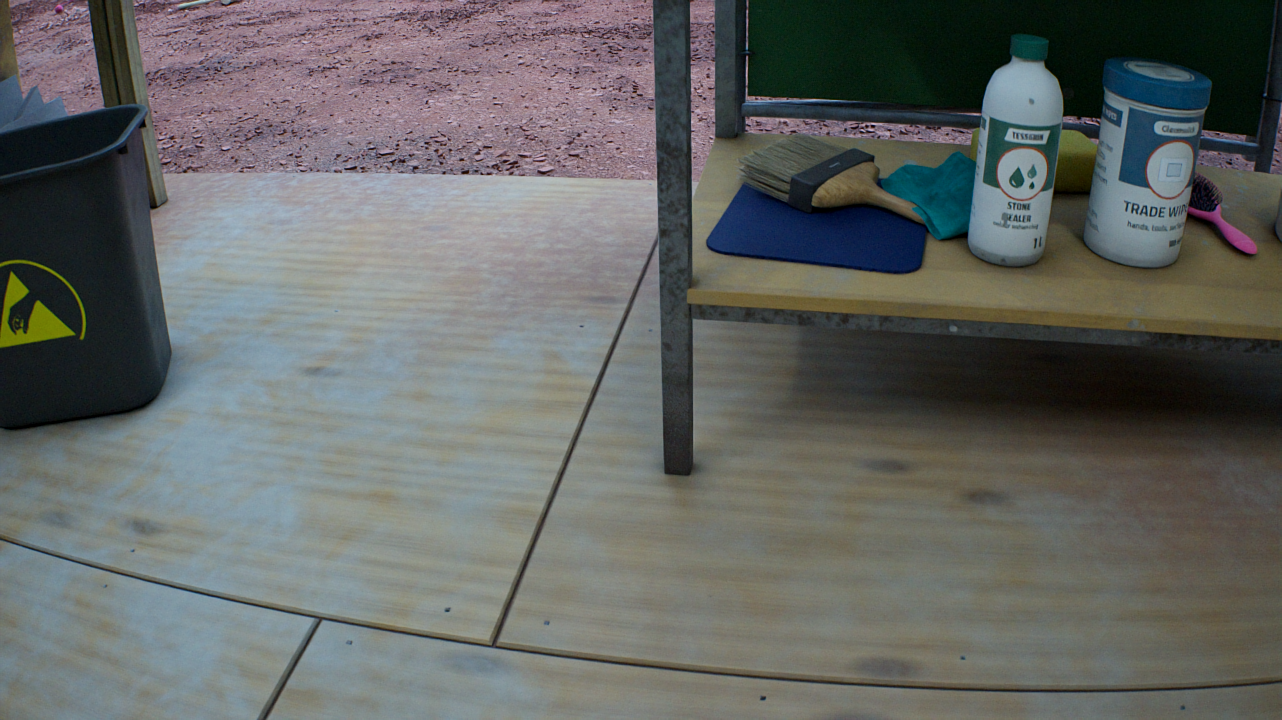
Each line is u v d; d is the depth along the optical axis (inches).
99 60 69.87
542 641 35.09
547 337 55.07
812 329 55.25
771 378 50.82
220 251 67.00
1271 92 57.89
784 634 35.18
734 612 36.28
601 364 52.41
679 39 34.35
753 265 40.98
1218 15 56.55
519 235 67.66
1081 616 34.92
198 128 95.98
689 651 34.58
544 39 123.43
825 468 44.02
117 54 69.08
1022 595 36.23
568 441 46.31
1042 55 36.78
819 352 53.02
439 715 31.87
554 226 68.88
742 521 40.96
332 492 42.90
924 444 45.36
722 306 39.55
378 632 35.34
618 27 128.64
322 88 106.74
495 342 54.68
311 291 60.86
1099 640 33.71
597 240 66.59
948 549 38.88
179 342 55.31
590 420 47.80
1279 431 44.60
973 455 44.44
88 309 44.57
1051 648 33.62
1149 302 37.52
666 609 36.51
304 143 88.25
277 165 83.63
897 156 52.88
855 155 47.75
